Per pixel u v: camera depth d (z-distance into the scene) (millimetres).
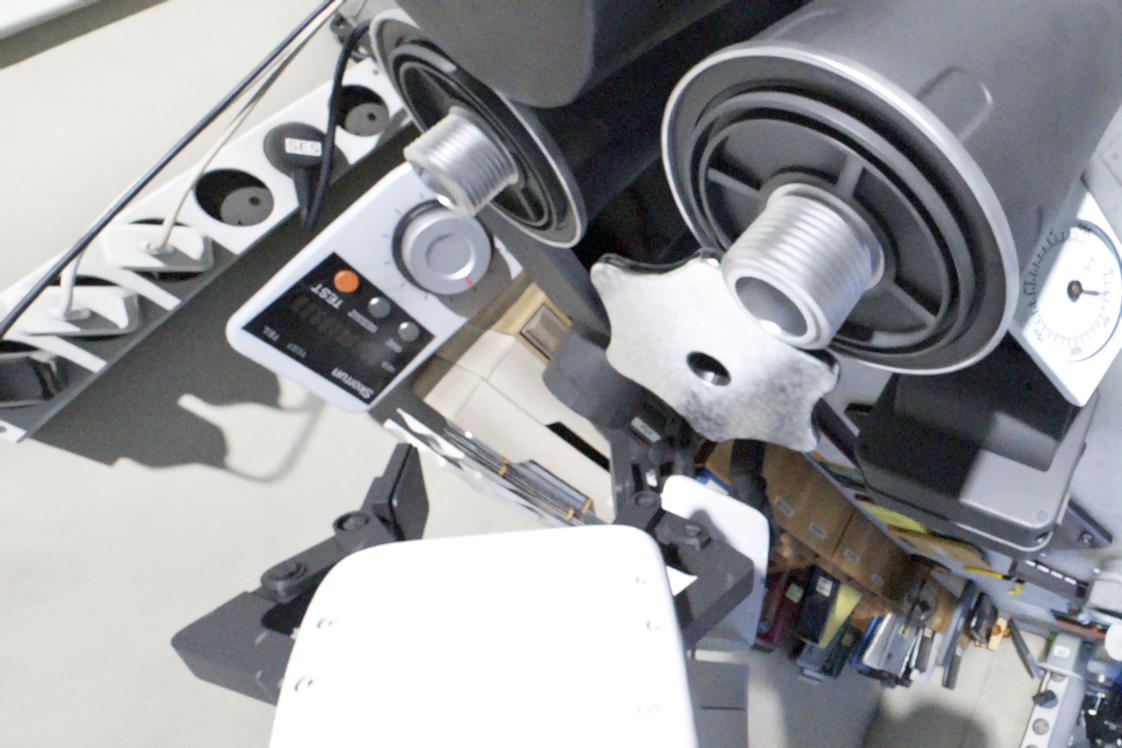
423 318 239
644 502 163
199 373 156
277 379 197
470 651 78
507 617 90
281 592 68
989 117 78
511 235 179
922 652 1018
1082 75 103
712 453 493
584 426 352
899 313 111
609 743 83
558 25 51
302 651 57
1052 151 96
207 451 163
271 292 152
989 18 82
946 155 70
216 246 144
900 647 954
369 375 215
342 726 52
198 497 159
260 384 188
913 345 116
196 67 125
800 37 66
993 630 1158
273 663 58
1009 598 959
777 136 77
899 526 738
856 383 419
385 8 172
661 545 163
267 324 154
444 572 89
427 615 78
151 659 134
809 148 78
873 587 829
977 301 100
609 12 52
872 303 110
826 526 697
